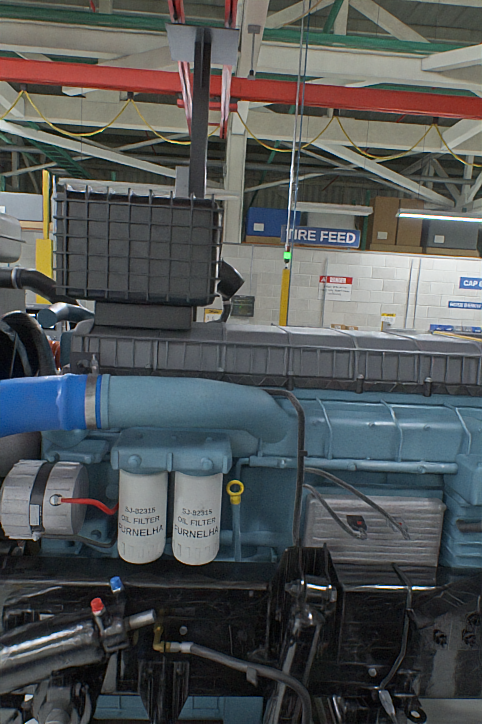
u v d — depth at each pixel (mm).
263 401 1102
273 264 7936
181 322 1247
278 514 1337
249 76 4758
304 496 1242
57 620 994
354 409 1278
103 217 1133
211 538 1085
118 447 1023
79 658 952
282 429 1170
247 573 1134
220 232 1212
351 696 1152
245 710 1307
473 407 1307
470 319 8237
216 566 1156
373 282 8062
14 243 1424
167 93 4813
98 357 1185
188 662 1104
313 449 1199
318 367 1272
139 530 1060
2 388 924
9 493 1056
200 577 1108
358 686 1149
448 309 8193
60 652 952
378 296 8101
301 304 8055
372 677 1143
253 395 1089
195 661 1117
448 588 1107
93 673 1016
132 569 1124
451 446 1216
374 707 1144
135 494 1049
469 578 1112
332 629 1114
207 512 1068
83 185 6474
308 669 997
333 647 1120
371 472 1312
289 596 1096
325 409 1274
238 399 1052
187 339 1250
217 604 1099
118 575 1097
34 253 7721
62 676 971
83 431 1225
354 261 7996
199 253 1156
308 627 978
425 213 7263
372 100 4837
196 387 1004
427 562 1231
